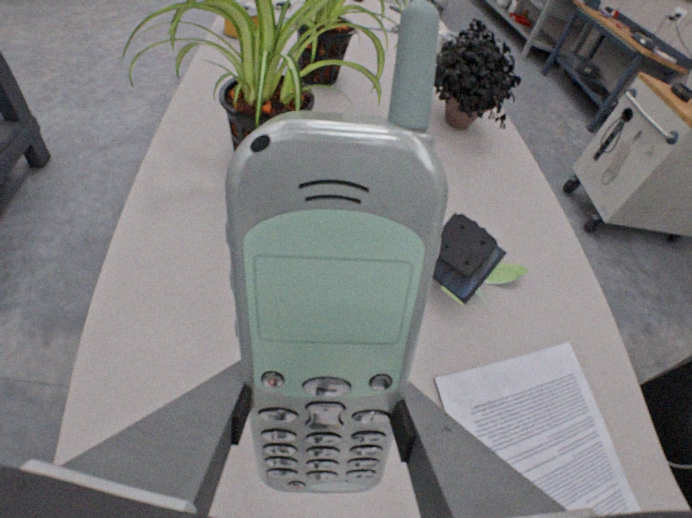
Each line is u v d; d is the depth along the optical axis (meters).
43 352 1.036
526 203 0.598
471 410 0.364
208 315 0.370
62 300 1.163
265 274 0.079
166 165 0.483
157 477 0.054
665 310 1.798
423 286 0.083
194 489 0.054
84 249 1.306
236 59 0.374
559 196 2.190
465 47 0.570
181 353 0.340
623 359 0.443
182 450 0.063
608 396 0.403
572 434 0.364
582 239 1.985
